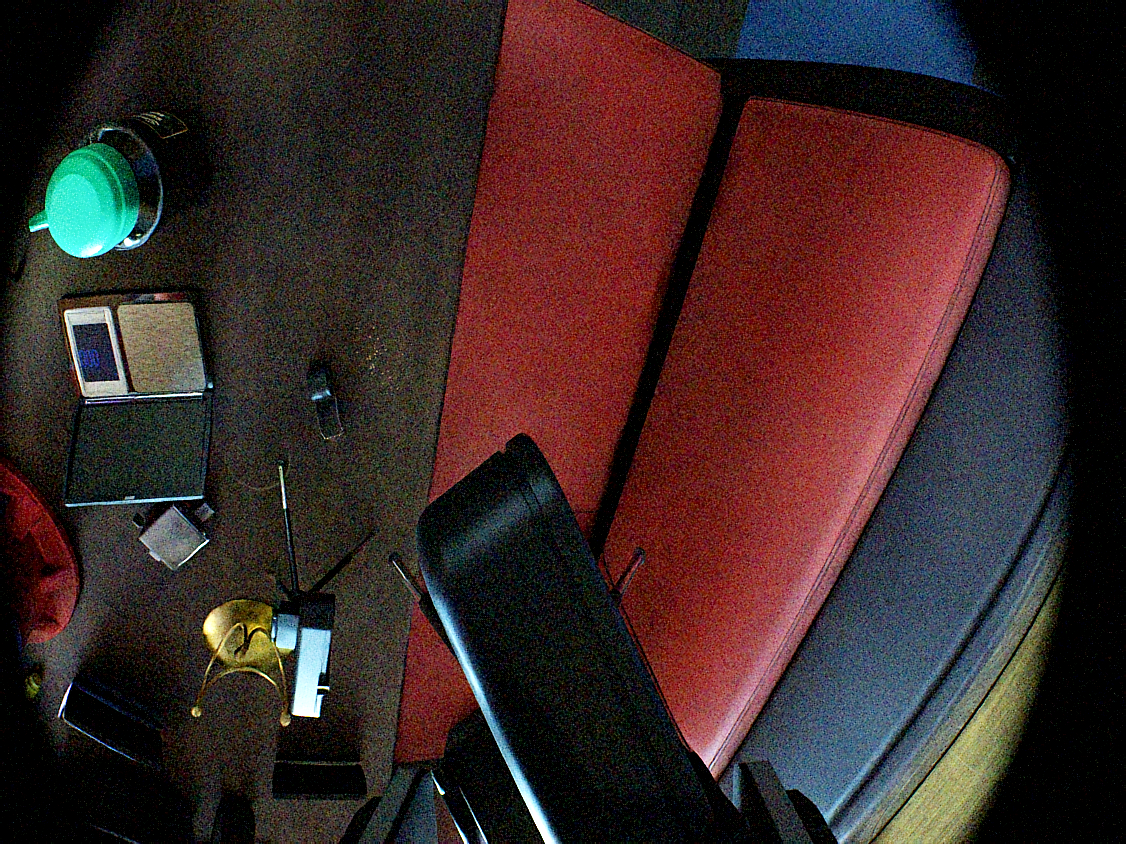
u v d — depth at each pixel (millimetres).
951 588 386
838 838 457
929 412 418
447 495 84
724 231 652
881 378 437
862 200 457
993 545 355
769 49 791
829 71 523
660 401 772
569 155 684
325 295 404
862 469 456
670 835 72
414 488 510
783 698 550
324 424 444
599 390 870
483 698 74
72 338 344
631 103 675
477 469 85
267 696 575
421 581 938
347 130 357
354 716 633
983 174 349
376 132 364
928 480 415
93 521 419
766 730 568
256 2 303
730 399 623
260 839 701
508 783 103
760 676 560
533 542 75
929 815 475
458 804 104
